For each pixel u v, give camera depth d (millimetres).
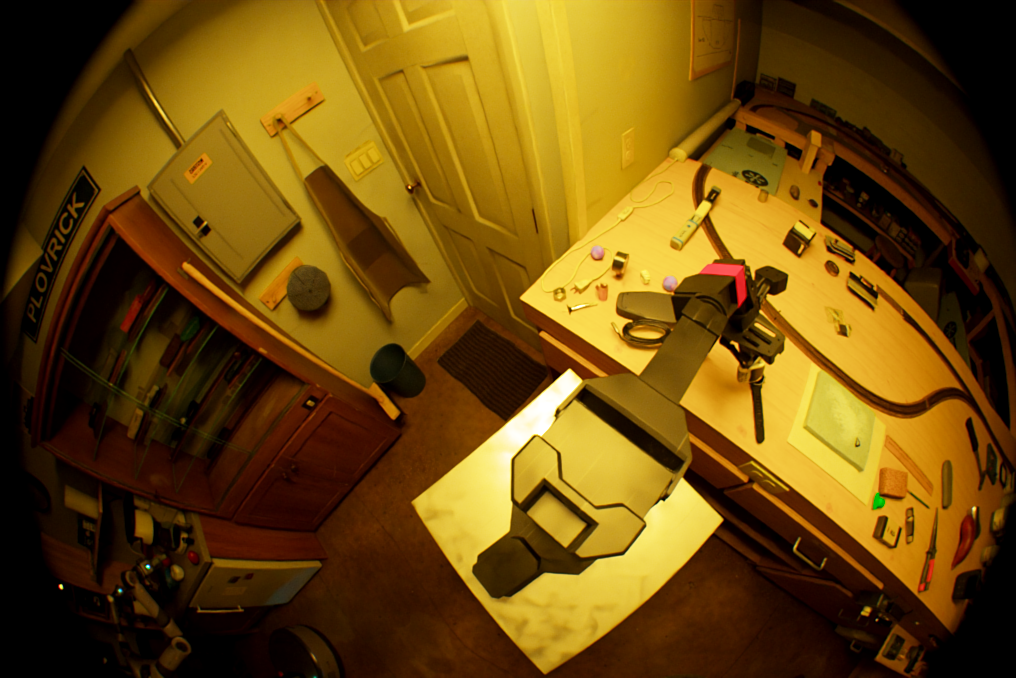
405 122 892
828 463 403
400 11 446
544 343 819
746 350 388
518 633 451
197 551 683
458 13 397
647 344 596
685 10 481
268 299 1057
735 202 784
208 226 658
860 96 758
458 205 1144
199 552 681
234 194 684
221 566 756
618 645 1021
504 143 695
